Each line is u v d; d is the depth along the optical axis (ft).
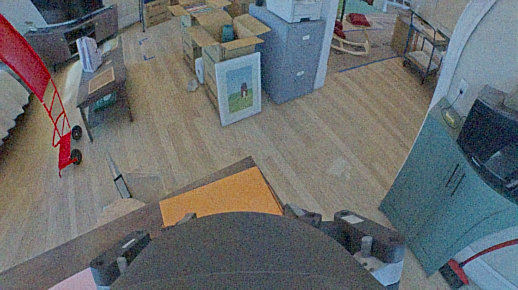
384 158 6.880
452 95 4.040
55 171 5.291
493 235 3.676
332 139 7.165
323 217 5.542
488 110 2.459
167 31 11.139
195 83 7.941
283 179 6.131
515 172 2.388
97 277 0.226
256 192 1.814
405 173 4.629
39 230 4.109
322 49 7.645
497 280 3.813
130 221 1.857
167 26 11.572
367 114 8.118
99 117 6.343
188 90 8.060
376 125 7.802
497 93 2.840
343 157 6.758
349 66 10.144
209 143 6.657
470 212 3.059
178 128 6.913
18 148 5.640
